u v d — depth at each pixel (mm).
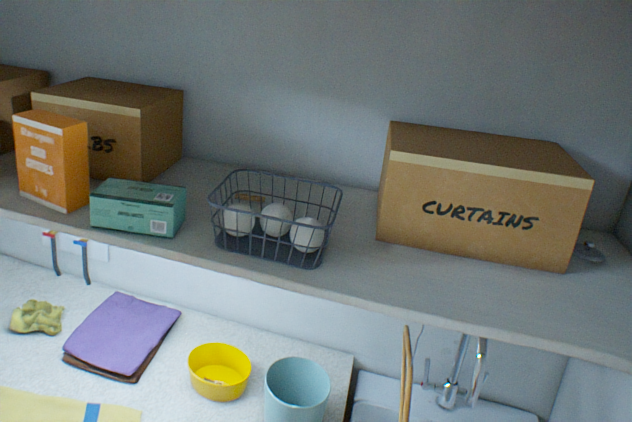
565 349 686
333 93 1150
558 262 859
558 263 859
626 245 973
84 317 1403
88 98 1105
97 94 1145
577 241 987
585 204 818
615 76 951
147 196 911
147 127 1090
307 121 1190
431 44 1052
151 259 1472
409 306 759
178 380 1204
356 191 1172
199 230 944
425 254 913
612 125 977
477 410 1201
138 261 1491
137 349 1235
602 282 842
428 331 1242
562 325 723
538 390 1188
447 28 1033
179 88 1280
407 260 889
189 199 1071
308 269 837
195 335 1364
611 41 937
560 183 821
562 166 859
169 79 1282
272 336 1379
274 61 1175
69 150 943
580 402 1068
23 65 1424
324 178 1217
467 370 1237
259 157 1260
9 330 1322
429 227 911
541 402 1195
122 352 1227
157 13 1240
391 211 923
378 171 1167
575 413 1085
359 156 1172
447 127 1088
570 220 833
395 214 923
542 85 1002
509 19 989
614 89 958
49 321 1325
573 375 1108
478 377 958
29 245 1627
